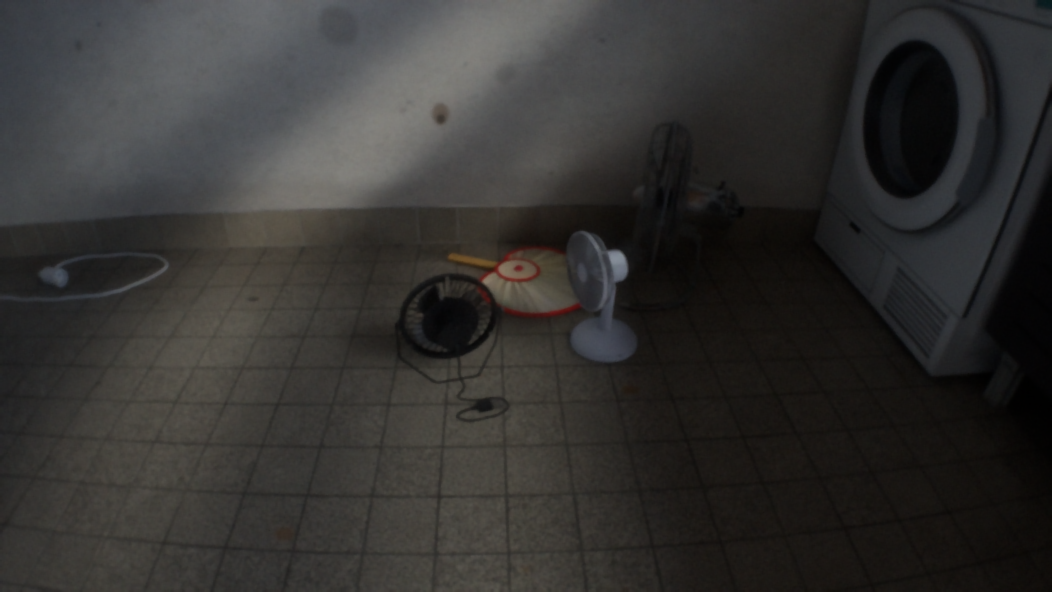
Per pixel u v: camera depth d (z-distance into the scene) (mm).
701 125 1437
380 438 1006
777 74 1366
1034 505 846
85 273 1450
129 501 862
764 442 1002
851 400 1087
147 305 1327
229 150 1419
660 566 806
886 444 988
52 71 1260
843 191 1436
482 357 1193
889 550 805
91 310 1306
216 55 1286
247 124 1385
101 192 1454
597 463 967
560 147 1459
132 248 1547
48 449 936
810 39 1317
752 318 1315
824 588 762
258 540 825
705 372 1159
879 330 1280
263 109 1368
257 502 882
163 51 1268
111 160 1407
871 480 922
